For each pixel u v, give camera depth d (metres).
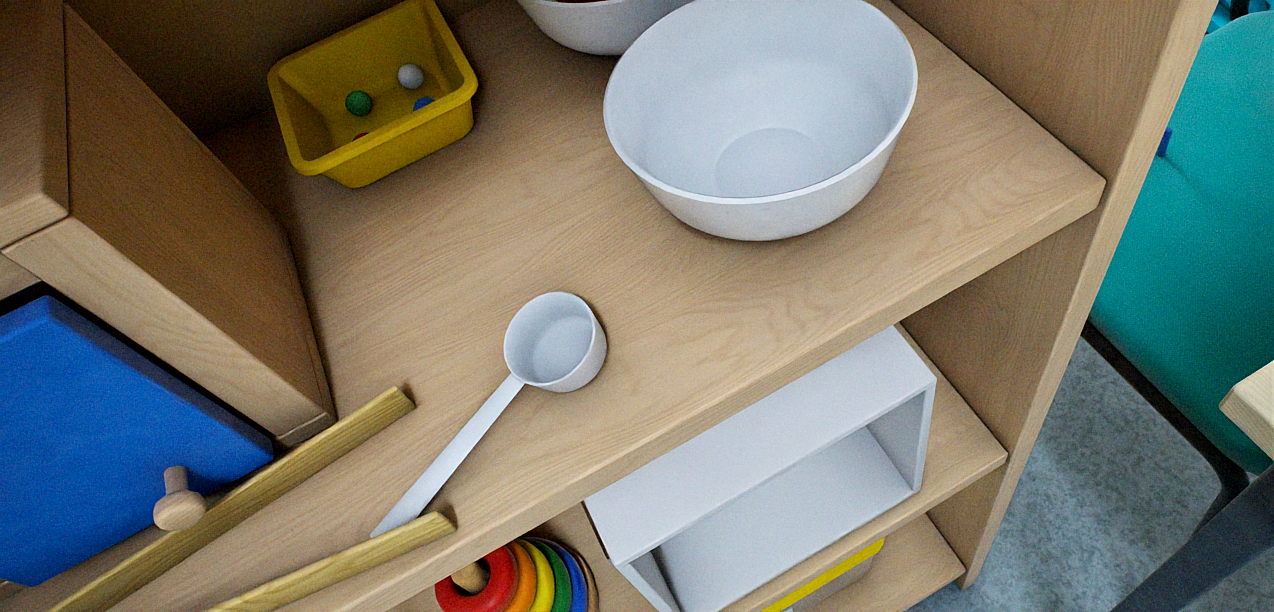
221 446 0.337
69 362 0.274
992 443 0.665
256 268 0.382
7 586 0.354
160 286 0.285
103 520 0.335
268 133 0.512
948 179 0.397
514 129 0.472
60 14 0.319
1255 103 0.806
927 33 0.456
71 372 0.277
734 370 0.360
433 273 0.422
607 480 0.358
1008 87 0.417
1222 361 0.674
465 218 0.440
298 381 0.359
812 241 0.391
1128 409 1.121
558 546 0.651
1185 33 0.310
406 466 0.362
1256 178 0.756
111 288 0.276
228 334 0.316
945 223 0.383
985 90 0.424
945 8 0.433
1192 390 0.673
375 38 0.495
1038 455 1.108
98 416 0.296
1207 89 0.830
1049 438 1.118
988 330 0.582
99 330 0.281
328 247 0.446
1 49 0.294
